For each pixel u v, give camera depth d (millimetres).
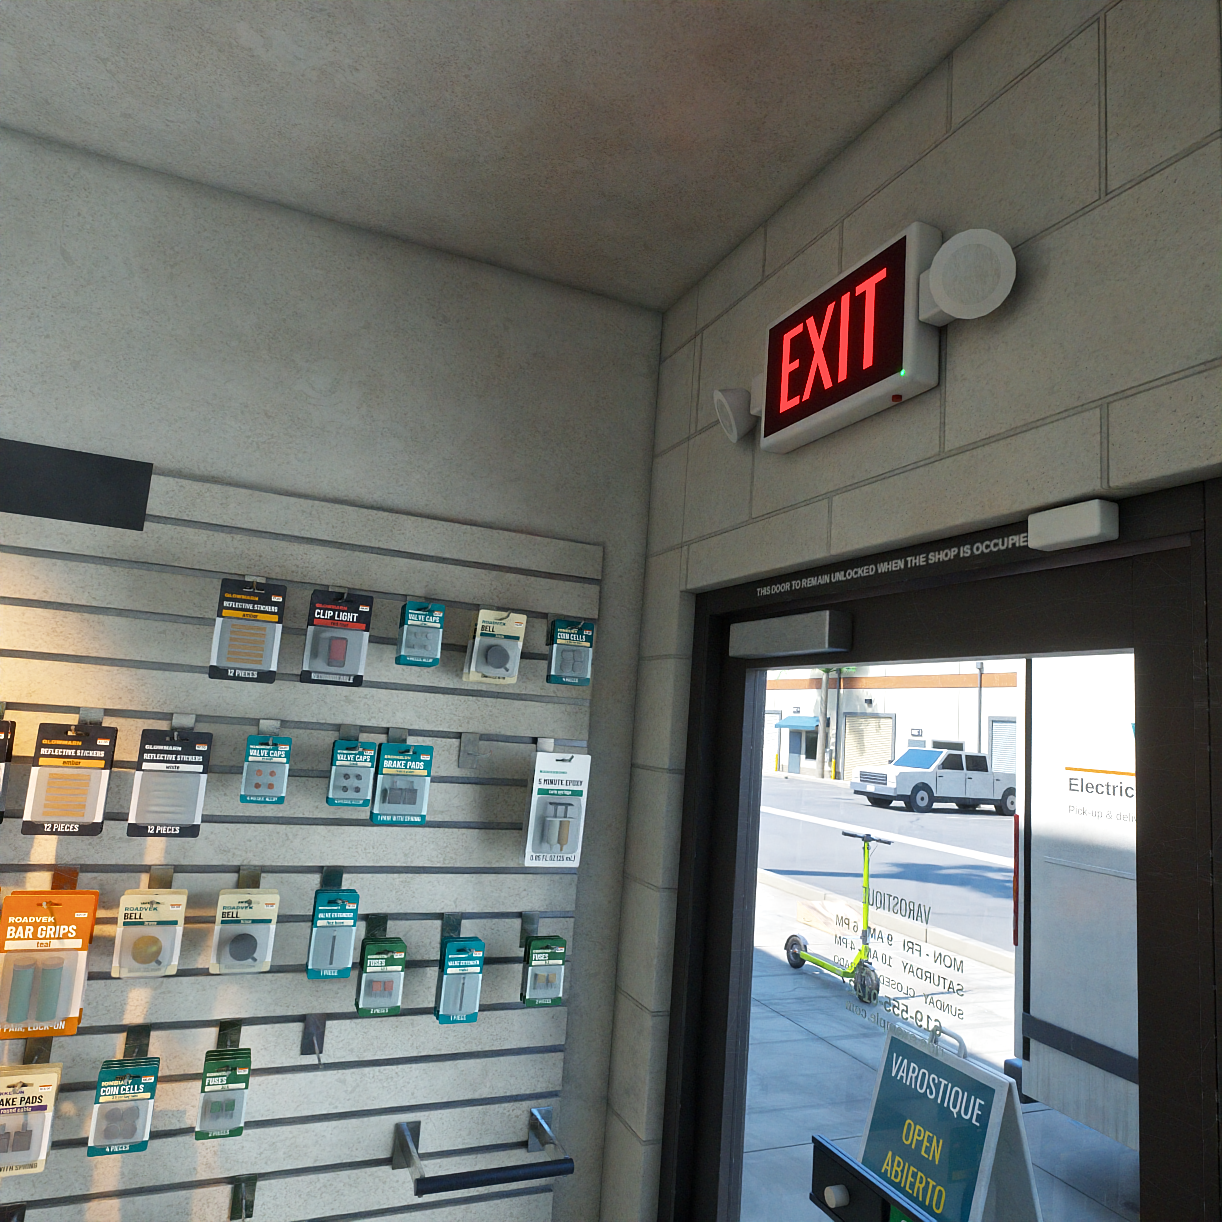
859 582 1146
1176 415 733
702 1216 1358
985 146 982
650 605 1658
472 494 1576
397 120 1252
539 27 1064
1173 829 760
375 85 1185
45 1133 1132
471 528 1548
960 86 1033
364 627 1360
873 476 1092
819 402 1143
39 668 1267
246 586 1293
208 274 1434
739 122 1203
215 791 1343
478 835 1498
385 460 1519
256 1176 1310
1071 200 862
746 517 1368
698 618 1546
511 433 1618
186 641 1348
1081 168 856
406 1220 1390
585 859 1592
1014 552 916
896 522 1042
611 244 1534
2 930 1136
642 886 1541
